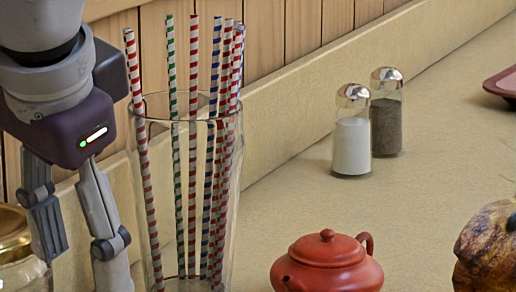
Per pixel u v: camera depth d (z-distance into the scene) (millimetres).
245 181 1206
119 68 602
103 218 611
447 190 1208
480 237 763
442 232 1106
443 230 1110
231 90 908
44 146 583
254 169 1220
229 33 934
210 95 953
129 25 1026
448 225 1122
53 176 957
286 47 1301
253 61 1237
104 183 608
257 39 1238
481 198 1187
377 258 1051
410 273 1022
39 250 666
